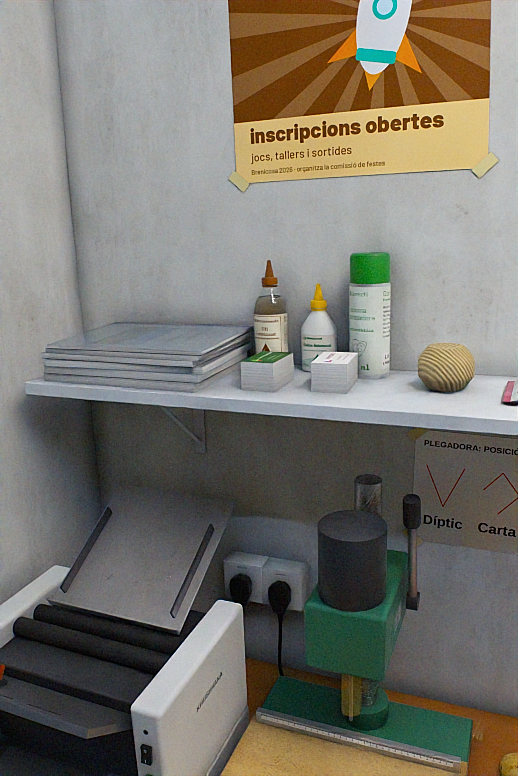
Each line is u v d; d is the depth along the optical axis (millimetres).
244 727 1125
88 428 1365
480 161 971
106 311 1293
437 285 1041
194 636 999
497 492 1085
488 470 1082
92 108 1195
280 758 1012
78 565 1154
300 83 1042
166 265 1217
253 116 1084
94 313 1305
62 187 1238
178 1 1084
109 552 1175
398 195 1029
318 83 1031
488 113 950
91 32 1158
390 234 1049
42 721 803
